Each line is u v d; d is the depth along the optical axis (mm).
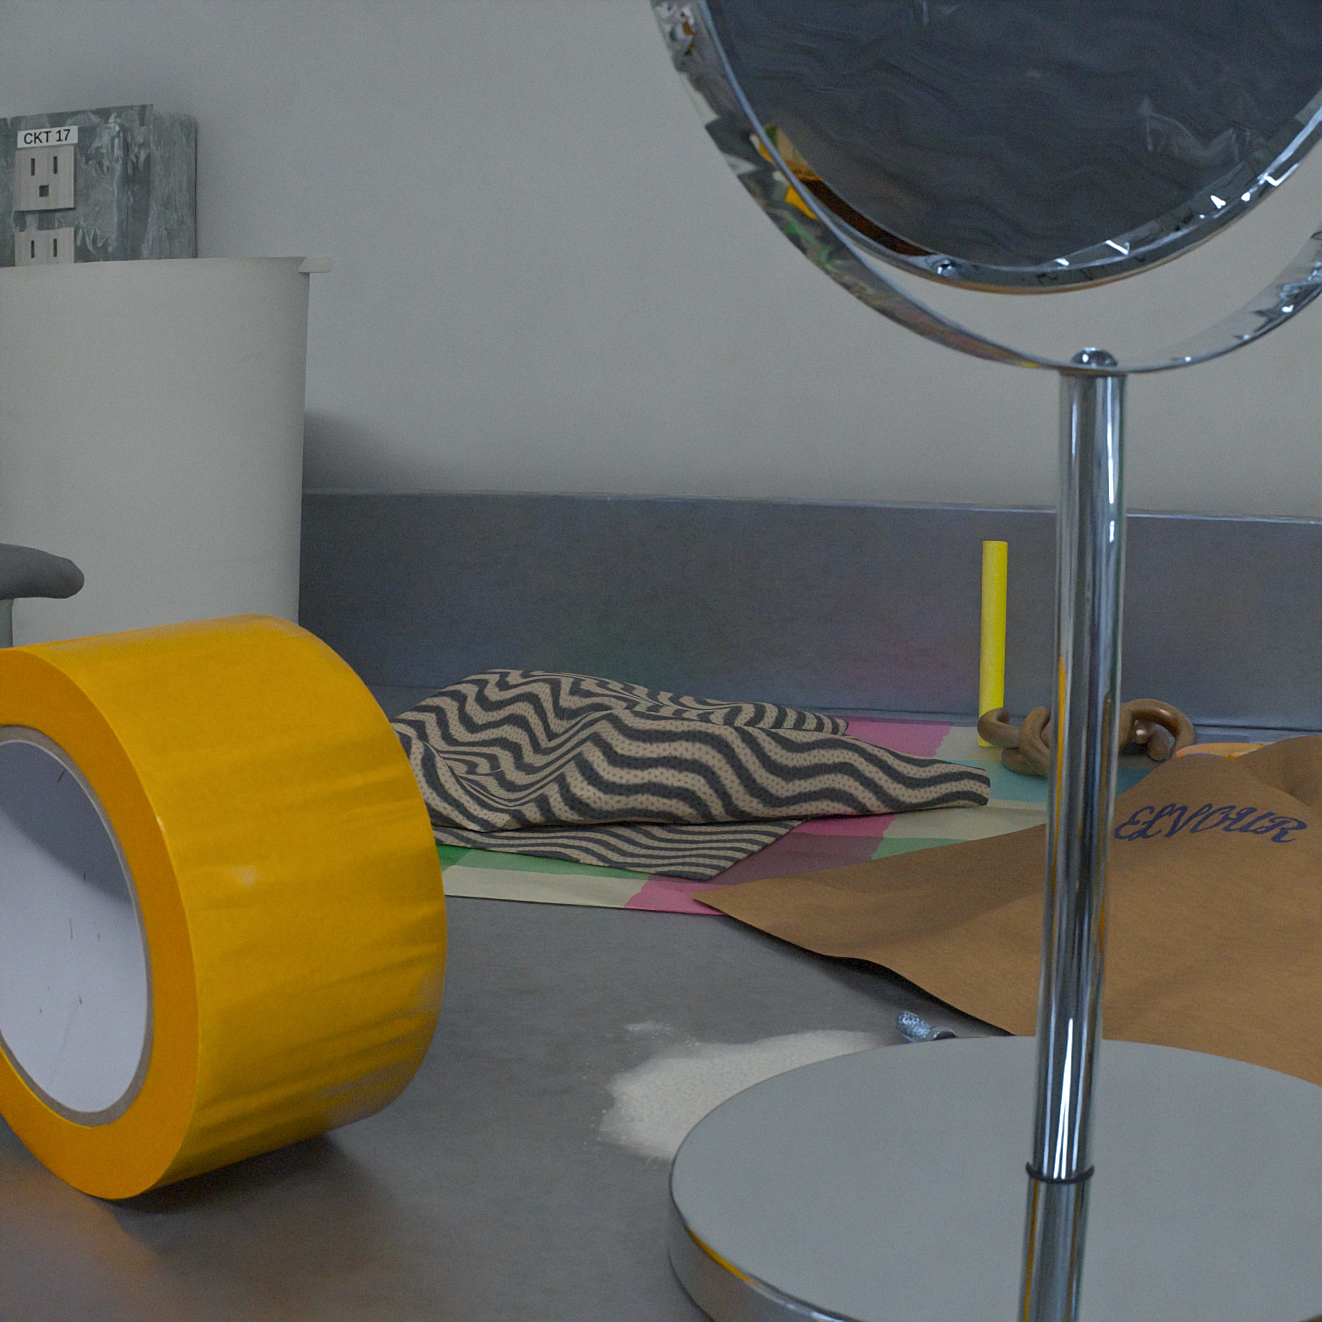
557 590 926
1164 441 874
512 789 719
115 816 376
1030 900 554
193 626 421
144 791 368
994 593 810
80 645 399
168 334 740
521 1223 403
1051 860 376
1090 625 364
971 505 876
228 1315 360
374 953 395
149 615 761
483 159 928
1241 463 867
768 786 689
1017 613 876
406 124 934
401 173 939
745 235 904
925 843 675
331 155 946
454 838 682
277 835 382
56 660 388
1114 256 385
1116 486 360
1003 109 360
